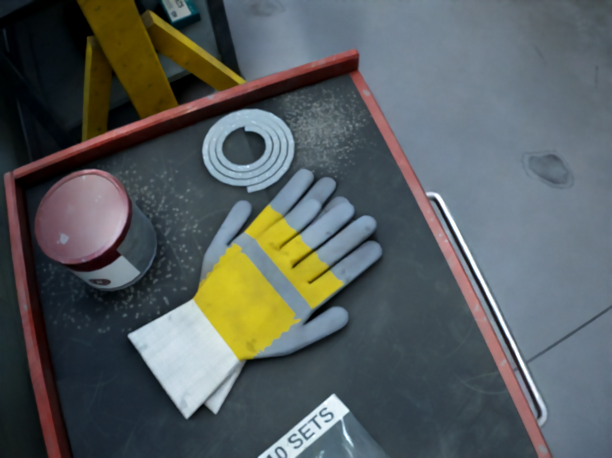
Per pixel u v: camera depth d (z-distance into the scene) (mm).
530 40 1752
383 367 499
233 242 544
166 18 1666
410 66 1715
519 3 1828
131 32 799
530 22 1788
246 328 495
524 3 1828
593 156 1557
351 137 602
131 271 521
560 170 1540
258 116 619
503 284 1407
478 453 462
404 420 478
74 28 1633
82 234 468
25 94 1316
